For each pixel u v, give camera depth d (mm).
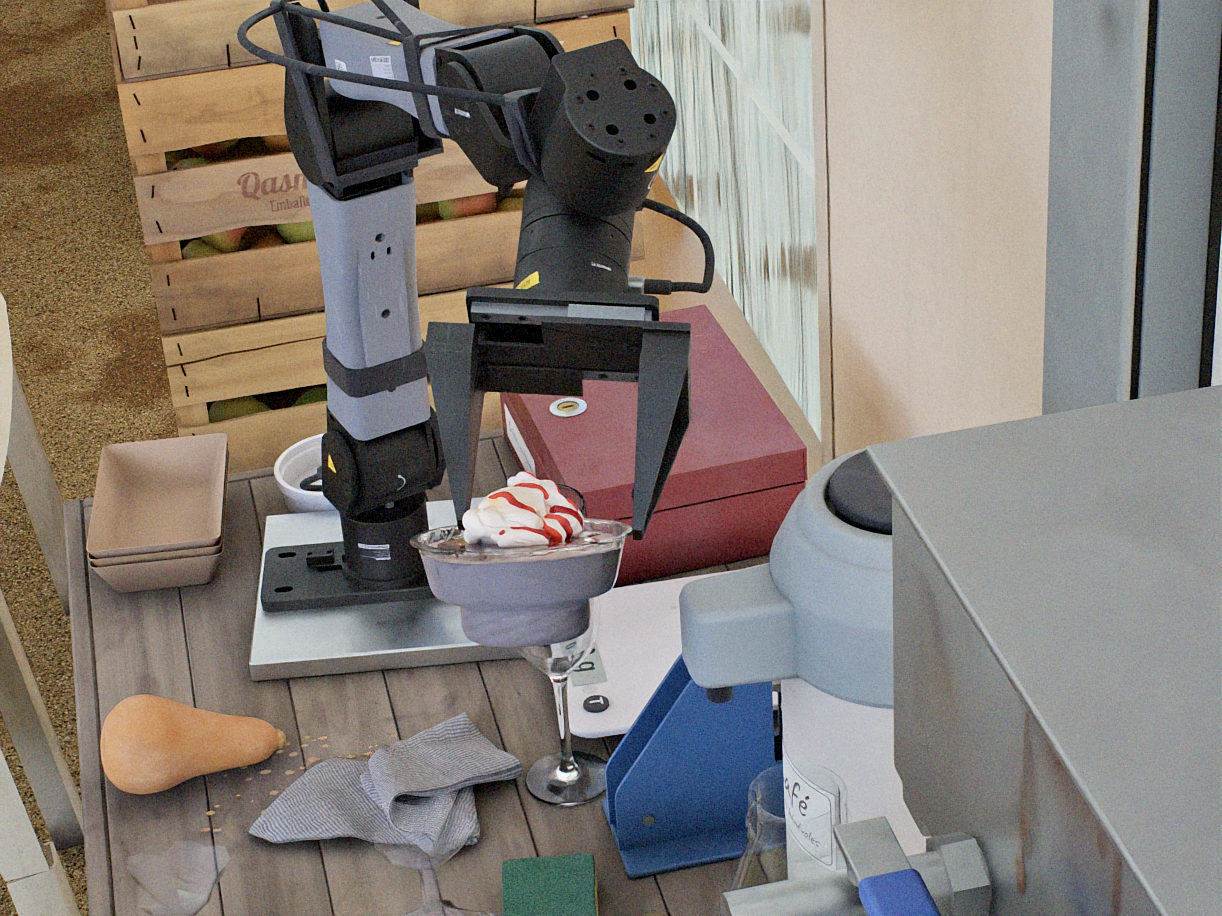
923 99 1767
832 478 1325
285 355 2526
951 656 798
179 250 2454
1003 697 750
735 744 1557
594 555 1272
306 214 2459
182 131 2389
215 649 1811
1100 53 1266
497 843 1601
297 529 1914
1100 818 666
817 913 788
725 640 1318
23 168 4529
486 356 1329
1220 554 769
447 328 1296
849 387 2077
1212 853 649
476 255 2523
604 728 1669
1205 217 1279
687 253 2638
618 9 2435
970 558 776
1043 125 1532
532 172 1337
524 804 1633
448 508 1927
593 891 1519
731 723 1549
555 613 1283
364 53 1494
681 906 1537
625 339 1300
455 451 1295
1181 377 1325
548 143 1310
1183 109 1245
